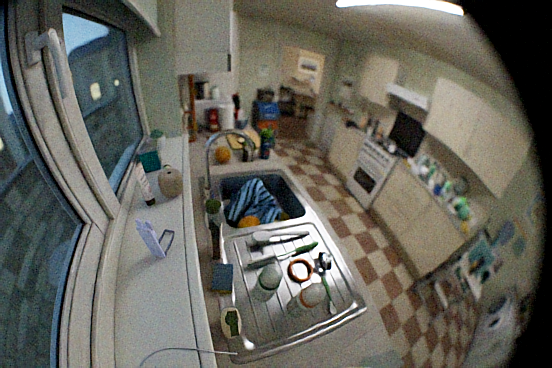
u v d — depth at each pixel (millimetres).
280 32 1717
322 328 429
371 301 467
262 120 2730
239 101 1375
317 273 564
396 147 1584
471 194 669
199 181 890
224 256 609
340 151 2327
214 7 415
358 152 1969
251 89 2507
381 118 1773
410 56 775
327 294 509
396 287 1291
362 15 605
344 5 572
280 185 971
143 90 620
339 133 2232
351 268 564
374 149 1646
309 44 1877
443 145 929
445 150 922
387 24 513
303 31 1681
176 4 366
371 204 1968
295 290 526
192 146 1187
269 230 689
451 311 864
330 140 3034
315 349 390
